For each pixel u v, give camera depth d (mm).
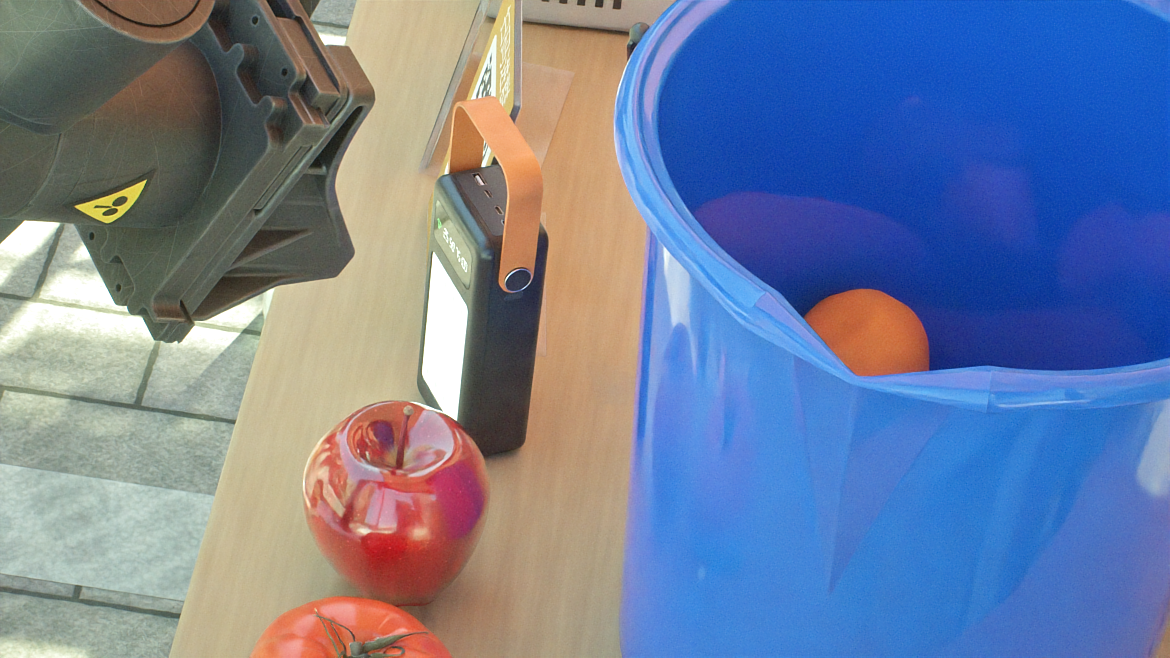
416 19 1713
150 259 974
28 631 2595
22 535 2671
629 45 1285
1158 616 1297
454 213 1409
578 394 1511
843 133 1376
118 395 2805
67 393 2801
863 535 1214
